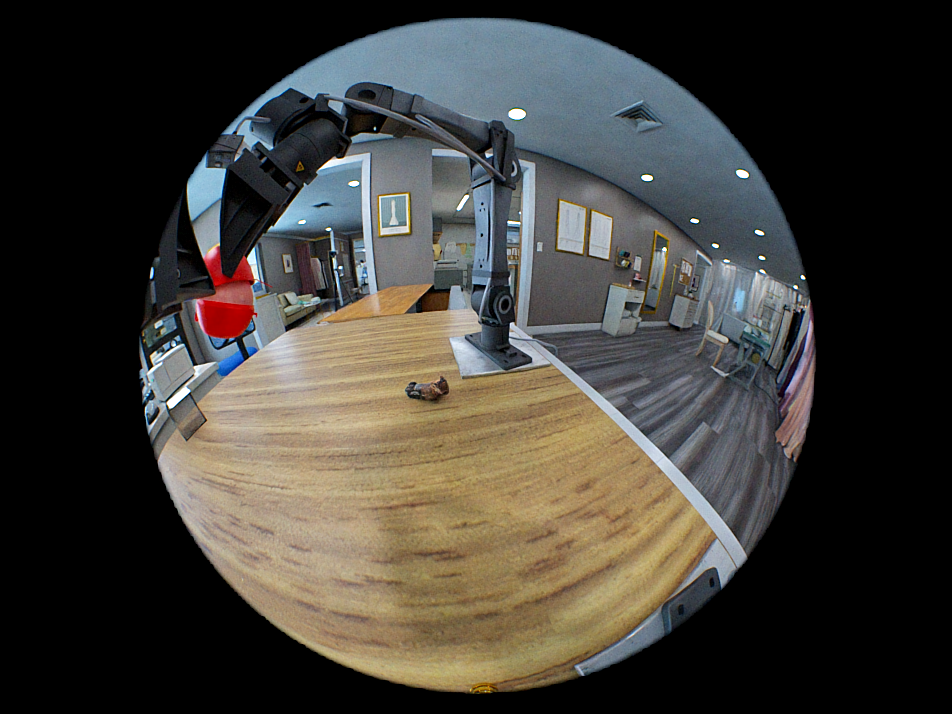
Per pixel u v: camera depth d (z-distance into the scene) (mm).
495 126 192
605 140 989
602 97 475
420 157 1349
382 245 1698
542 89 567
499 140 209
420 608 68
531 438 232
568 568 94
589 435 228
